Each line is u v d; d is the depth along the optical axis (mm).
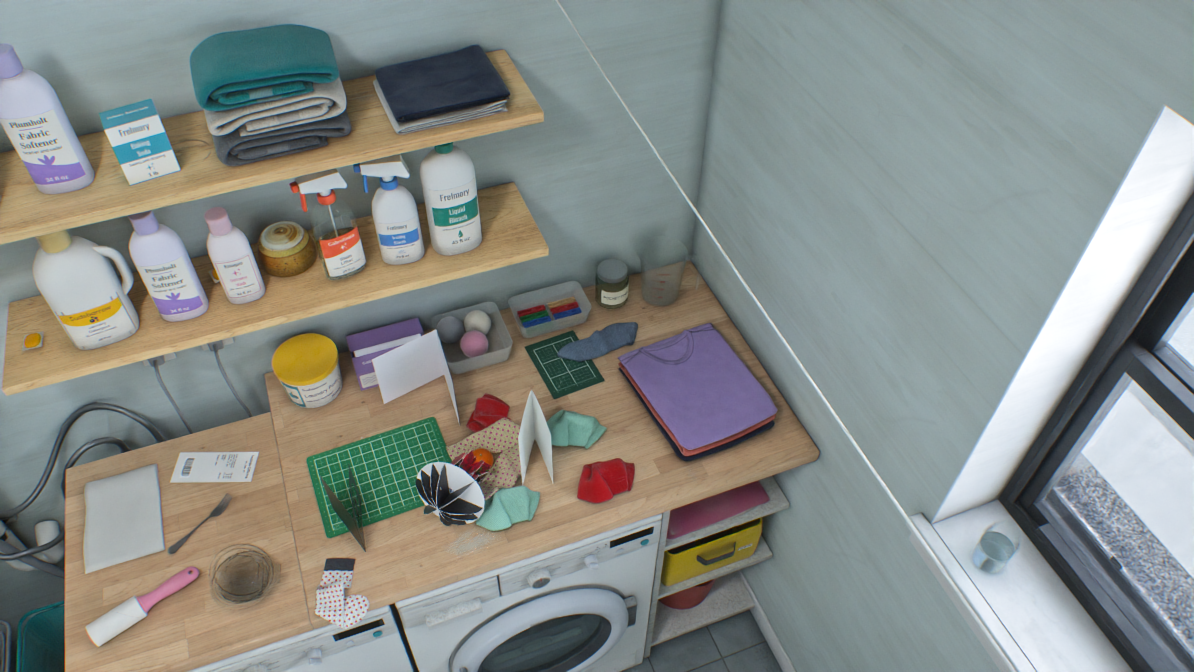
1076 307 1237
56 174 1433
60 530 2279
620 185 2134
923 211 1424
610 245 2267
